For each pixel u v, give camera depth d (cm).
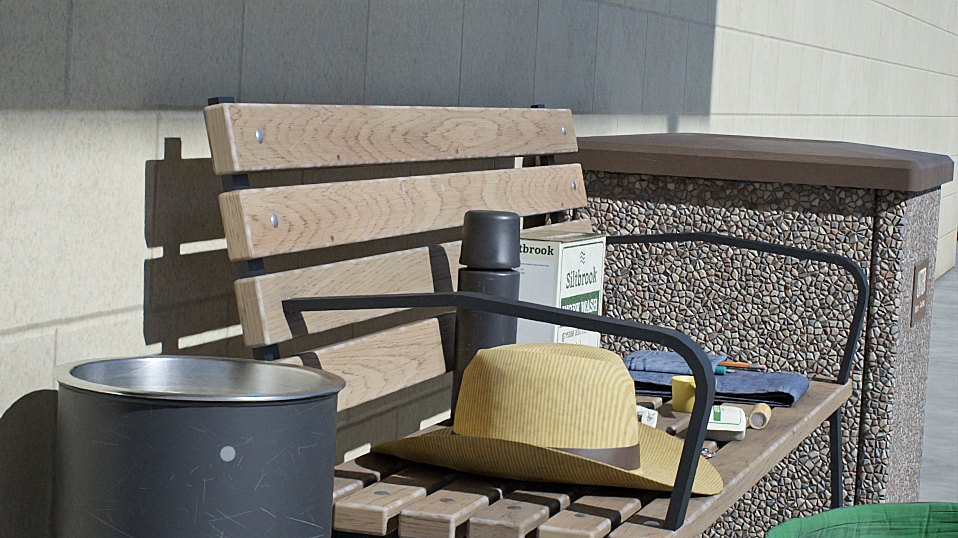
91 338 214.9
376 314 248.4
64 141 206.5
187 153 233.1
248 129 221.9
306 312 228.6
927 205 372.6
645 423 253.7
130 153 220.0
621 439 234.3
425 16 305.1
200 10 233.5
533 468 227.5
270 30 252.3
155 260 227.5
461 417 238.4
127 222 220.6
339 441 284.9
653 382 305.3
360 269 245.8
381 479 235.4
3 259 197.2
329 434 195.9
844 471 346.4
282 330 221.8
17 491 203.0
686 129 482.6
